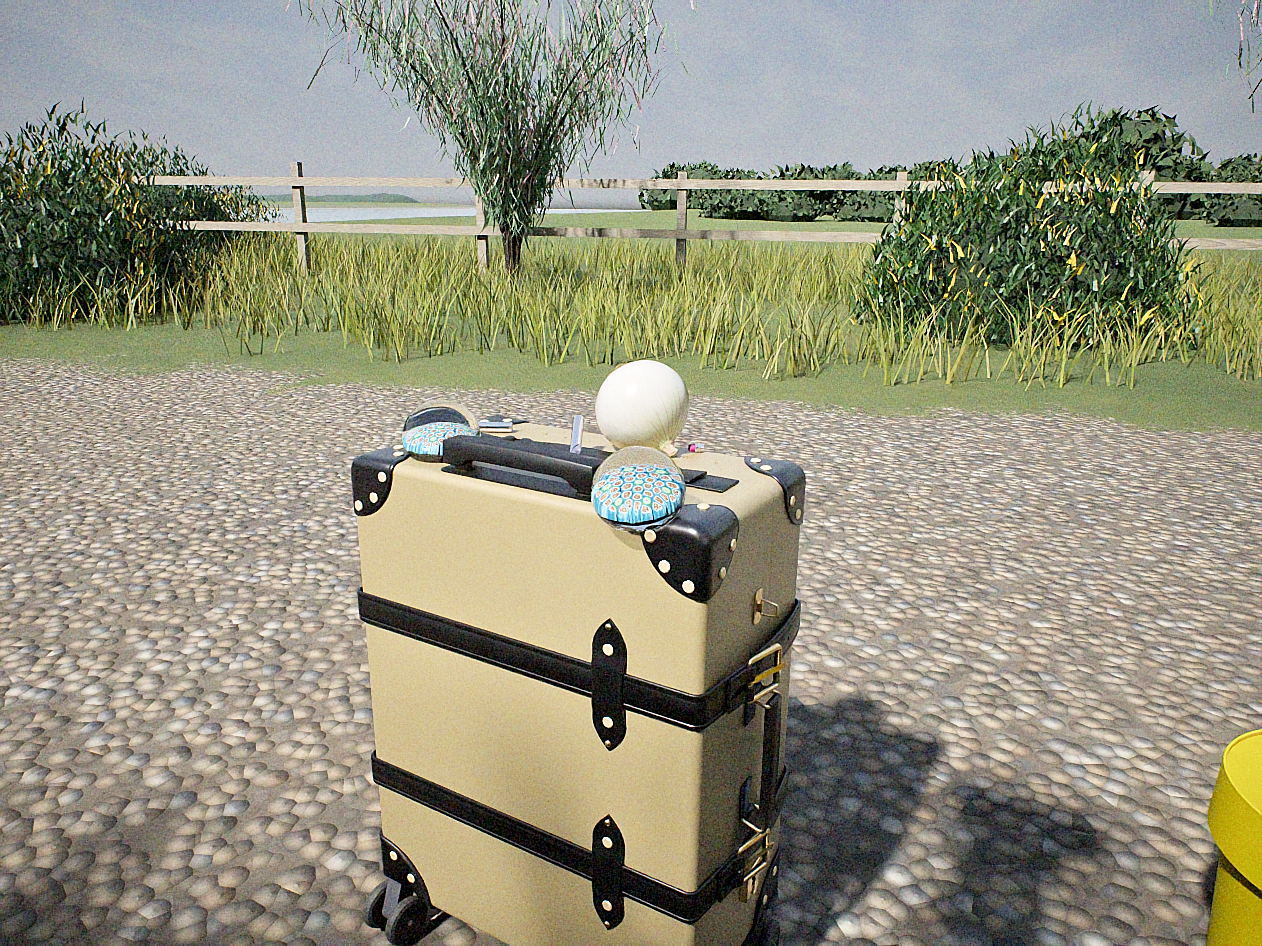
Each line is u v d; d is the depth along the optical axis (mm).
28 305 5451
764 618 754
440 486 746
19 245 5418
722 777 726
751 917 855
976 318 5171
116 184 5805
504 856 818
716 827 732
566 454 700
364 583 827
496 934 851
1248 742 836
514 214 7270
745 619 715
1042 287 4950
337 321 5430
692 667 657
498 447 718
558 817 769
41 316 5553
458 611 771
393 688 842
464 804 824
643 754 702
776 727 745
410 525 776
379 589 818
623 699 695
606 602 684
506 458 716
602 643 693
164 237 6219
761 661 733
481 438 745
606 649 690
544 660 728
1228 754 817
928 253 5250
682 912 717
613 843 739
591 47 6428
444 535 757
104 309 5410
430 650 802
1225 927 795
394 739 860
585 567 686
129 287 5932
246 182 8742
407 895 930
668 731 683
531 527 705
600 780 733
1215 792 806
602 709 707
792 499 757
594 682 703
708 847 723
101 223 5530
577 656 713
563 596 705
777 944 912
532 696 750
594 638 696
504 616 744
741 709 740
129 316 5387
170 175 9655
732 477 747
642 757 703
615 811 732
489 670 769
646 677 682
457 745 814
